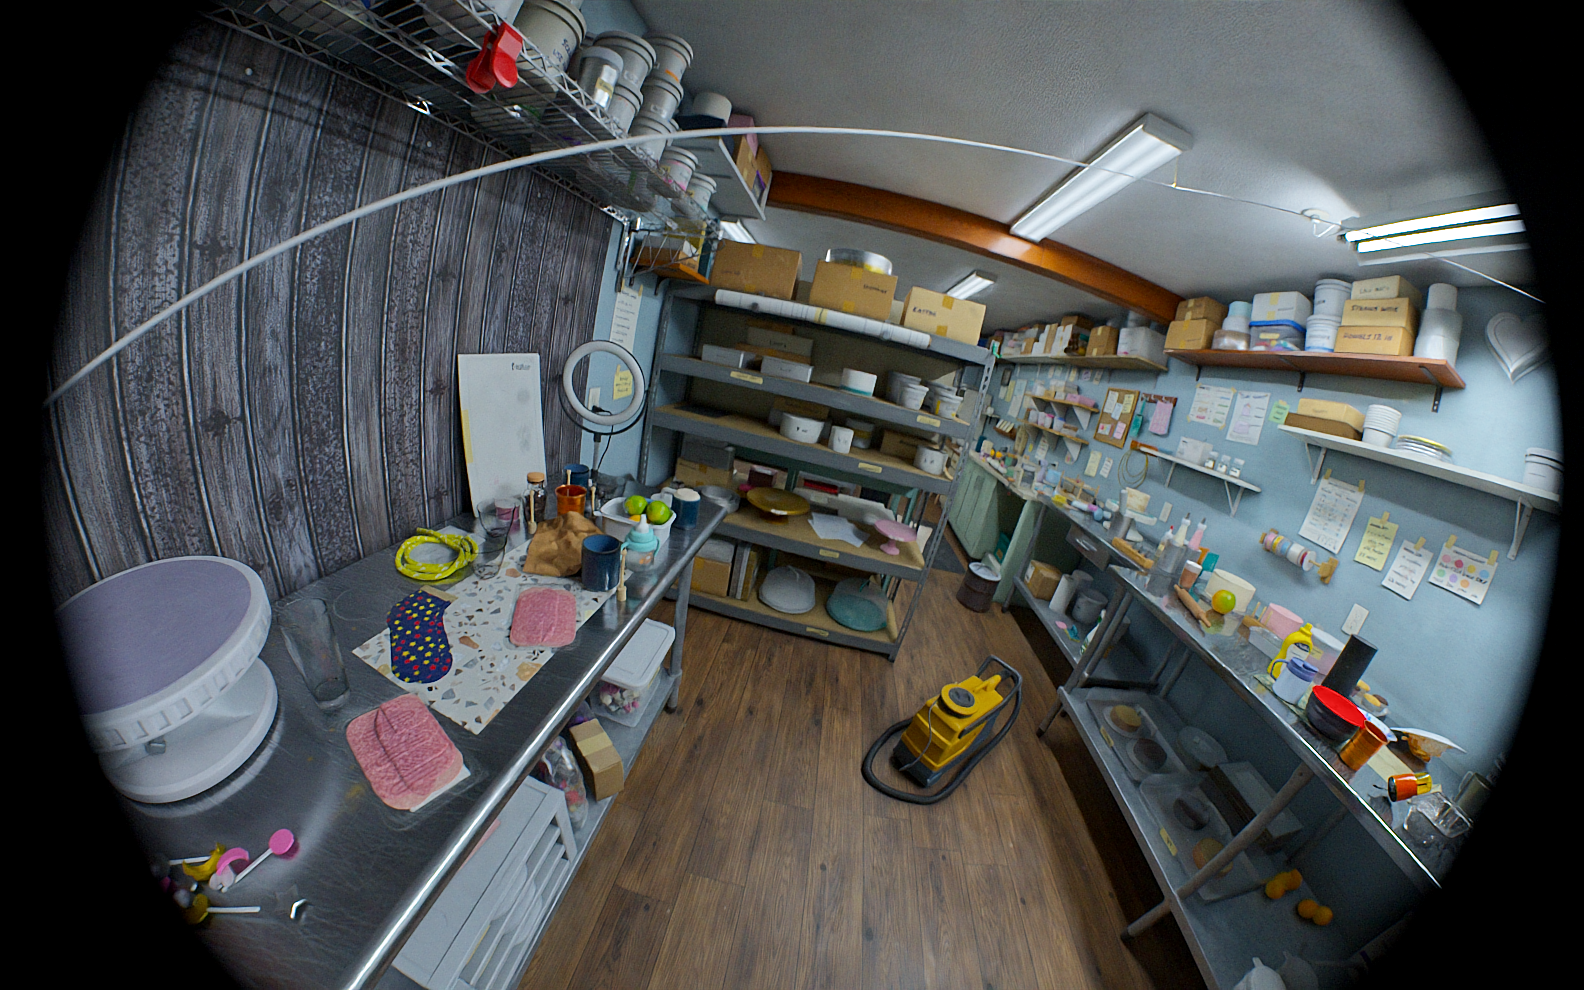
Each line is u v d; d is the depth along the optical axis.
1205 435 1.824
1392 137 0.318
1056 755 1.544
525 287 0.939
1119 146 0.958
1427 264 0.500
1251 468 1.471
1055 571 2.554
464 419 0.822
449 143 0.558
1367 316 0.750
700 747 1.359
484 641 0.549
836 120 1.418
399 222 0.530
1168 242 1.436
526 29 0.391
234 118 0.187
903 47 0.906
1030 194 1.571
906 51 0.921
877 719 1.678
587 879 0.795
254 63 0.173
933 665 2.122
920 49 0.896
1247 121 0.604
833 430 1.889
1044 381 4.071
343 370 0.511
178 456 0.245
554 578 0.764
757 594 2.264
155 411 0.205
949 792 1.297
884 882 0.965
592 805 0.859
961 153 1.431
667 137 0.233
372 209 0.150
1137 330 2.245
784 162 1.920
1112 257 1.859
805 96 1.281
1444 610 0.470
